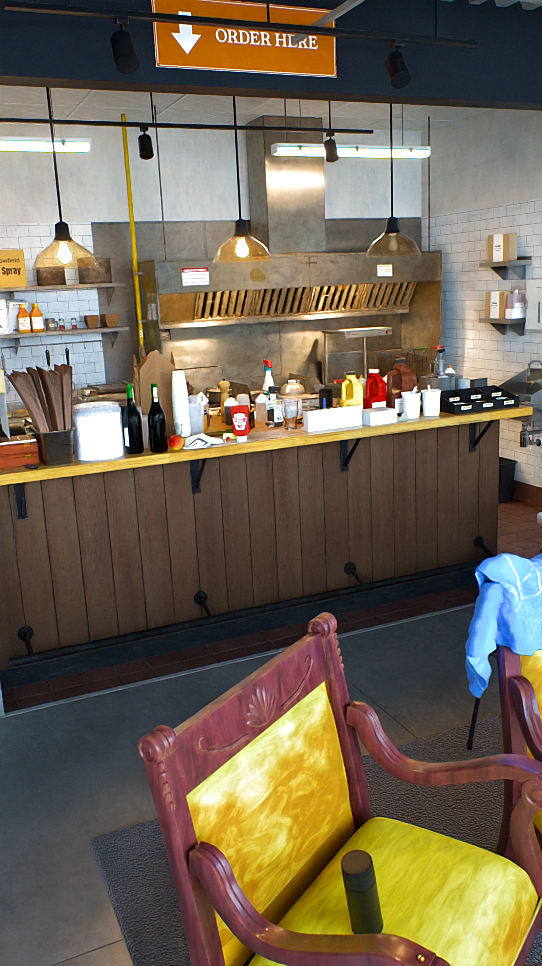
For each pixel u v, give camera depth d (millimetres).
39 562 3777
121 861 2625
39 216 6016
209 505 4066
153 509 3951
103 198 6173
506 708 2276
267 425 4171
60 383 3445
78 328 6206
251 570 4234
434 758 3104
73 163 6038
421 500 4582
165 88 3329
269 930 1580
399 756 2120
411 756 3124
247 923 1582
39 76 3070
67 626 3892
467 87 3807
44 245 6069
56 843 2745
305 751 1966
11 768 3195
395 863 1902
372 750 2120
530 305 6043
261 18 3356
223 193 6536
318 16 3450
